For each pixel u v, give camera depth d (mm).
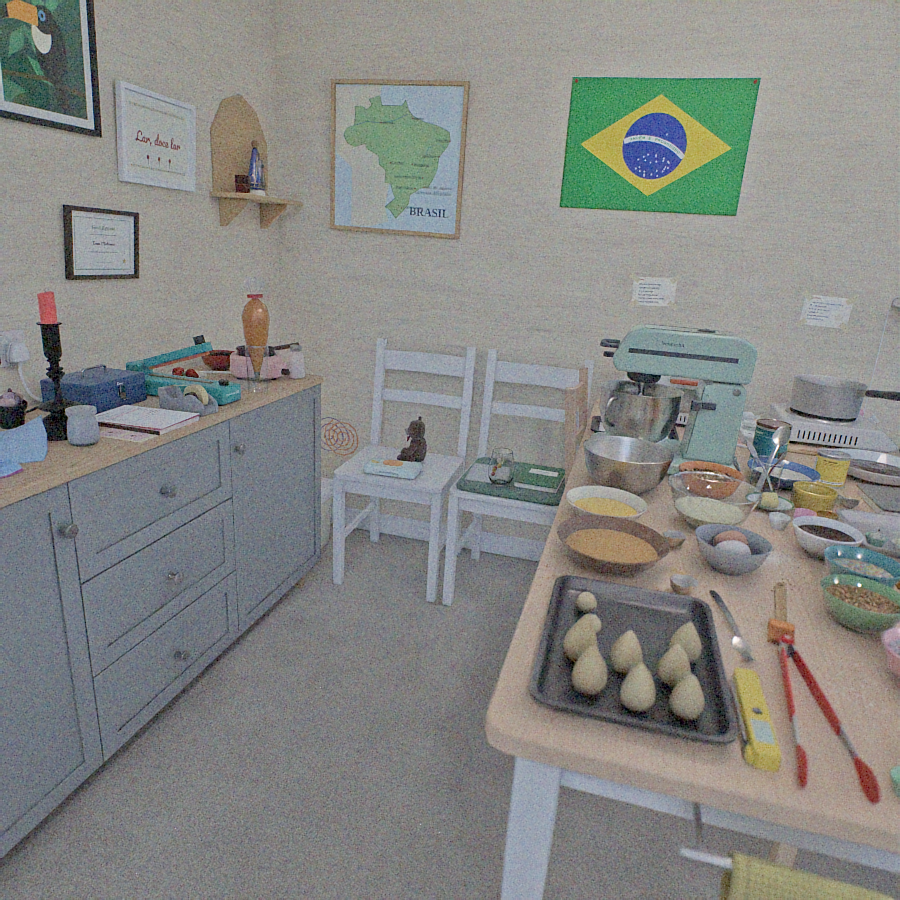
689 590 991
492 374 2478
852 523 1346
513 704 748
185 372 2004
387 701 1836
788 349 2239
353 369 2714
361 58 2362
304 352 2755
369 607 2300
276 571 2093
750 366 1489
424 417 2685
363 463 2410
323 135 2478
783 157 2087
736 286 2229
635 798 743
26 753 1232
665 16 2070
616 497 1336
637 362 1556
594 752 684
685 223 2219
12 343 1551
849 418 1906
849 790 654
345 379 2737
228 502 1765
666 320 2322
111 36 1719
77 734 1352
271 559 2050
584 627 813
